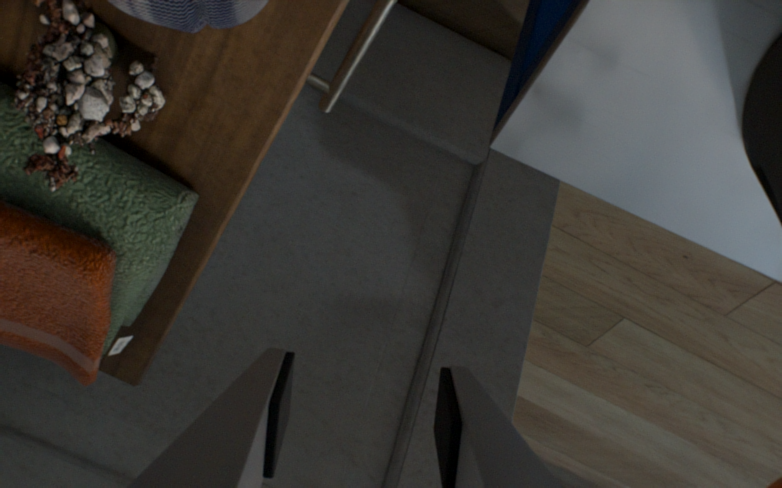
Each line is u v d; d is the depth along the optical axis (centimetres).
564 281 185.2
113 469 94.2
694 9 61.7
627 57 65.5
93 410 95.9
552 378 209.1
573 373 205.8
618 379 203.2
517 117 71.7
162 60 50.7
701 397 200.3
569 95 69.0
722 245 75.8
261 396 17.2
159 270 62.5
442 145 134.4
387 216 123.3
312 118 128.0
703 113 67.2
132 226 55.7
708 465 217.5
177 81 51.6
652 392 203.4
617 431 217.2
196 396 100.4
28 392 94.9
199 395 100.6
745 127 65.7
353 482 101.9
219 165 55.6
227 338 105.4
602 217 170.3
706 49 63.5
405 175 128.4
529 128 72.2
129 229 55.8
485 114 140.4
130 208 55.3
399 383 111.1
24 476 89.8
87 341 61.9
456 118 137.7
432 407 109.6
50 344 64.1
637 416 211.1
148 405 98.0
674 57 64.6
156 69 51.3
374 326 113.2
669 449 217.0
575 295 187.4
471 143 136.0
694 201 73.2
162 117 53.9
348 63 60.8
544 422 222.3
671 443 215.1
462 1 145.4
